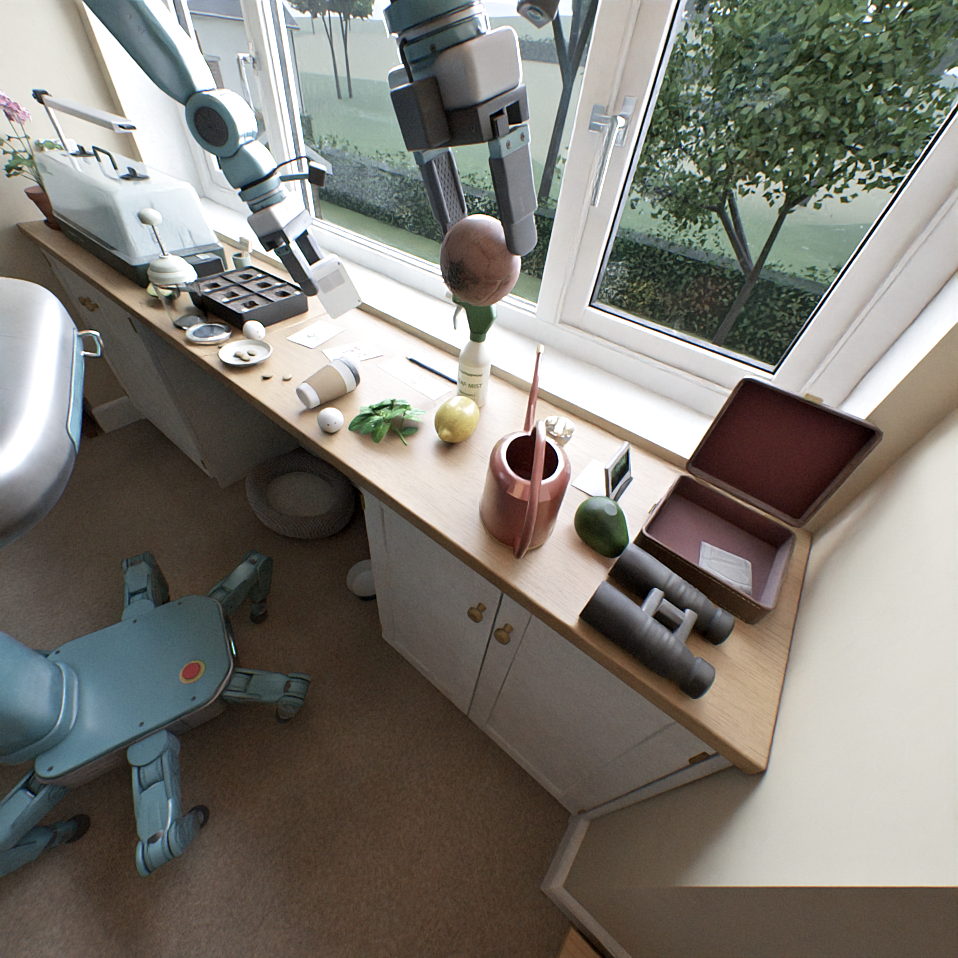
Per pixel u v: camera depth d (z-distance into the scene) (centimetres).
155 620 96.3
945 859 22.9
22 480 36.4
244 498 157.1
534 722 80.7
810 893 30.3
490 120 28.1
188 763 99.2
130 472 161.2
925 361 48.0
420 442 72.3
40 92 108.0
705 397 81.4
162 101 136.6
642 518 64.3
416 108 27.8
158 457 168.0
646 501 67.0
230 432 149.8
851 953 31.0
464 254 34.8
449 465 68.8
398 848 91.8
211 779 97.4
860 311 62.6
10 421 37.4
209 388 135.8
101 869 85.6
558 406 84.2
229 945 80.0
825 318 65.5
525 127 29.2
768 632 52.4
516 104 28.9
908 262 56.0
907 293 57.4
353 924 83.3
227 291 97.5
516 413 80.8
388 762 102.8
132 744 80.8
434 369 88.2
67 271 130.0
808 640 49.1
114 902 82.6
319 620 126.5
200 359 85.5
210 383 135.3
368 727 107.7
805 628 51.4
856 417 53.5
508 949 82.8
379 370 87.4
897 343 59.4
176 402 130.0
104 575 130.6
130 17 47.3
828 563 55.6
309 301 107.6
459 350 93.5
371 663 119.0
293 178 60.6
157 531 143.6
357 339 95.8
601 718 63.0
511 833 95.3
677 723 50.3
